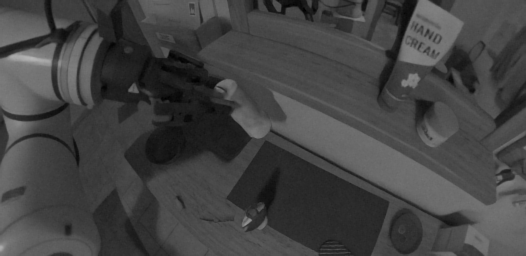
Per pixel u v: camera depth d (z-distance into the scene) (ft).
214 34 1.051
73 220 0.233
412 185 1.144
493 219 0.645
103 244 3.215
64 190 0.265
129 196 4.135
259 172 1.513
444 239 0.894
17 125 0.223
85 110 6.089
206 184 1.476
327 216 1.280
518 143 0.313
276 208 1.341
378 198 1.313
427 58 0.378
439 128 0.426
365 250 1.094
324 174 1.473
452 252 0.724
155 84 0.551
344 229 1.209
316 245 1.163
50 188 0.221
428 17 0.296
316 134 1.441
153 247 3.408
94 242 0.285
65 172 0.311
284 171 1.508
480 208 0.717
